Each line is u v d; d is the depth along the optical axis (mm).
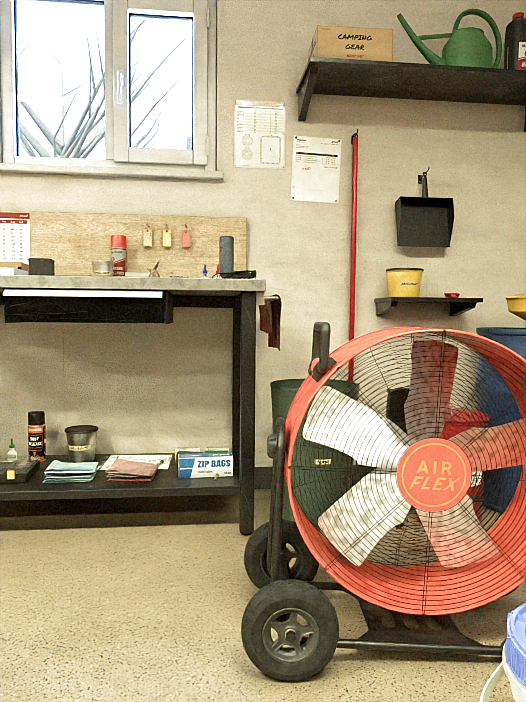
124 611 1429
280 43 2348
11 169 2228
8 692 1119
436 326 2503
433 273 2486
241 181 2366
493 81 2233
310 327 2439
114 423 2370
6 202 2266
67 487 1881
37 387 2325
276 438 1302
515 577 1253
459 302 2339
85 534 1928
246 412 1900
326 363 1219
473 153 2472
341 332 2456
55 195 2286
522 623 923
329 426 1307
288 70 2359
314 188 2401
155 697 1108
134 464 2076
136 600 1485
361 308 2459
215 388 2409
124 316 1825
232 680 1162
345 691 1131
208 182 2351
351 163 2414
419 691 1133
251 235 2385
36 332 2311
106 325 2341
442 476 1210
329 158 2400
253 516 1926
